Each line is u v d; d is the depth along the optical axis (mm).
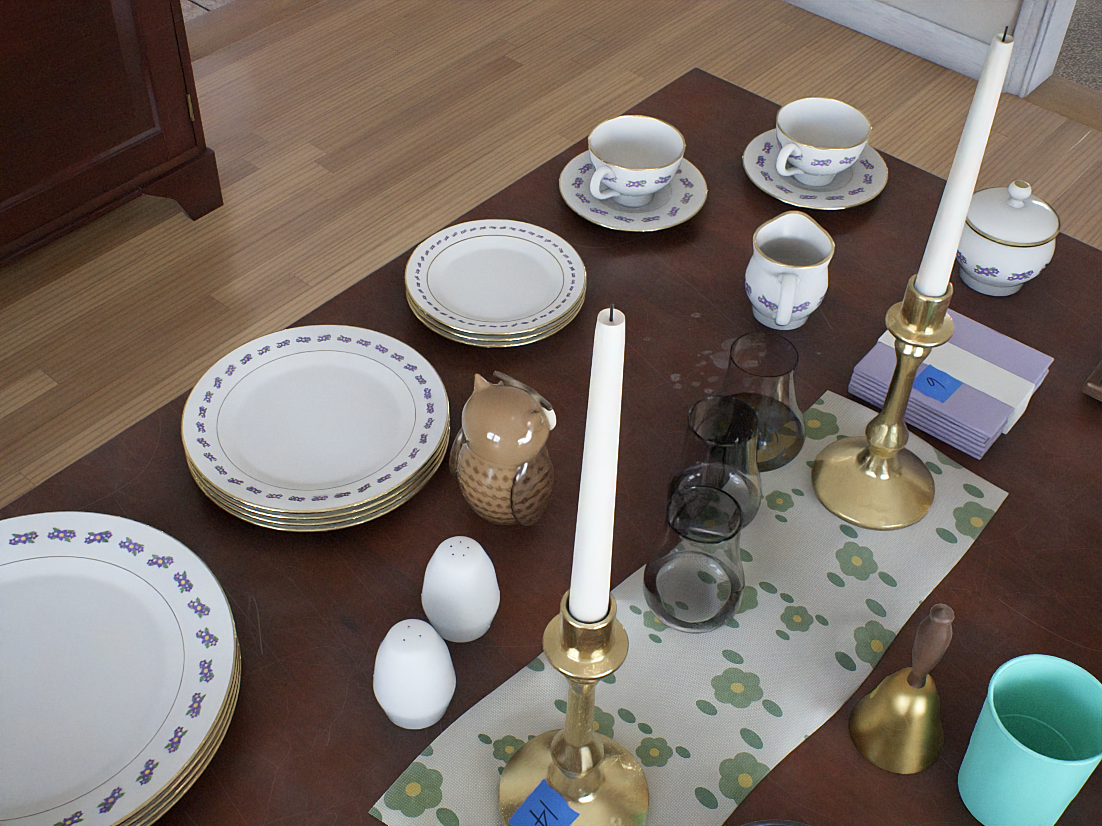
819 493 1030
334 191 2568
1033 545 1008
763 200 1309
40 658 878
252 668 911
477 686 906
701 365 1139
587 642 706
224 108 2760
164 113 2325
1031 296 1217
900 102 2854
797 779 864
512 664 919
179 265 2398
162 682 867
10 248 2214
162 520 1000
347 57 2916
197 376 2197
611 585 970
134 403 2149
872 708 869
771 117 1414
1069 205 2607
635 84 2873
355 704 893
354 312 1174
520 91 2840
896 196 1320
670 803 847
